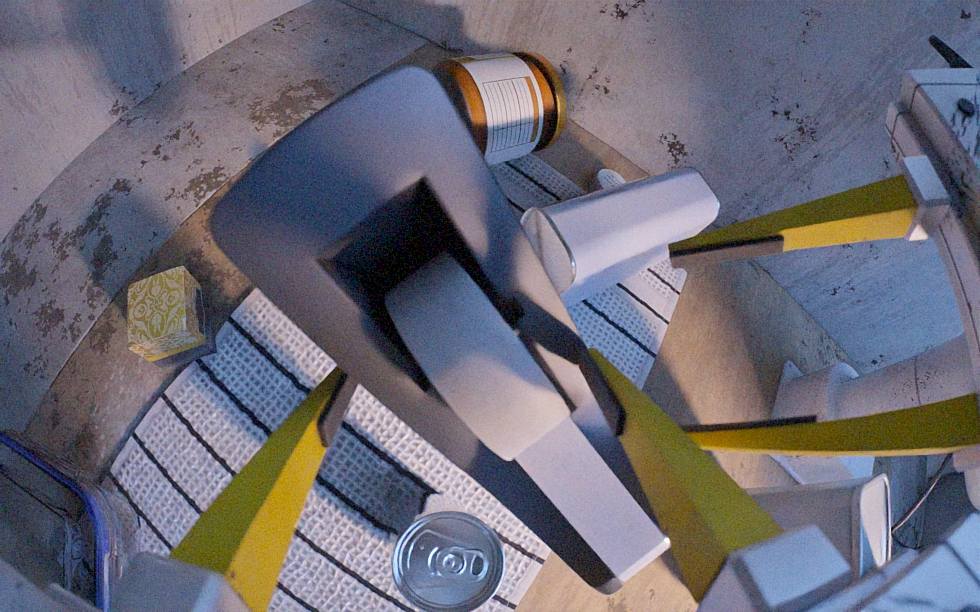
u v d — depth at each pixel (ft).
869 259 1.126
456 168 0.244
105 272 0.806
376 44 1.445
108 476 0.616
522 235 0.289
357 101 0.195
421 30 1.498
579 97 1.413
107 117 0.938
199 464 0.719
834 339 1.496
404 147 0.222
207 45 1.181
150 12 0.832
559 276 0.834
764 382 1.269
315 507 0.768
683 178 0.974
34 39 0.462
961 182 0.167
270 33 1.340
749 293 1.426
